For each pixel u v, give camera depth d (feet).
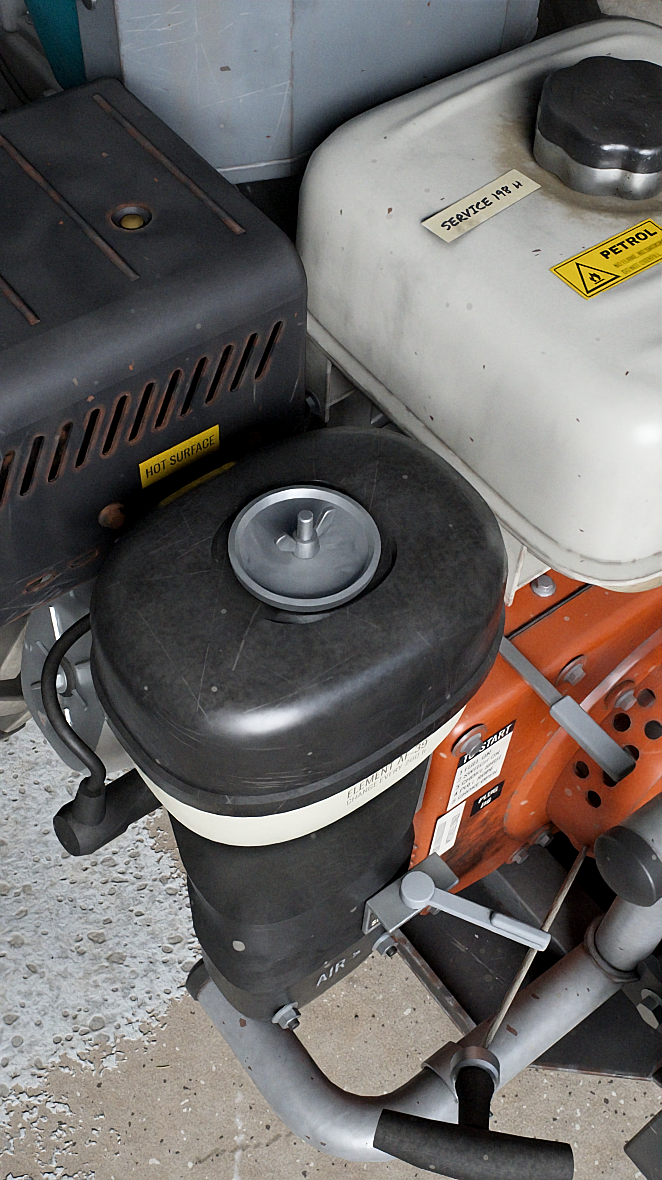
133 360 1.584
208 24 1.916
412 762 1.756
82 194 1.702
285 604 1.501
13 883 3.077
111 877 3.097
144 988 2.940
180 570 1.540
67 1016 2.894
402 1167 2.735
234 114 2.053
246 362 1.729
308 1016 2.918
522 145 1.953
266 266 1.653
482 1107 1.881
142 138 1.773
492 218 1.836
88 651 1.968
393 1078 2.844
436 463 1.676
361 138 1.951
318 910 1.721
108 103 1.820
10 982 2.935
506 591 1.992
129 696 1.504
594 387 1.670
